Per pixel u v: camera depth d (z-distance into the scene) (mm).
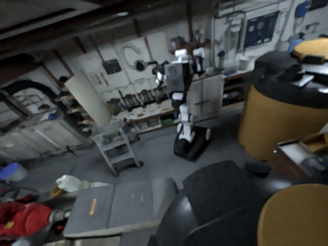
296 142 983
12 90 1388
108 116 2684
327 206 420
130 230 1476
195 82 1963
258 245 409
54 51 1921
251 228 455
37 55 1774
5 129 2329
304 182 517
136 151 2383
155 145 2385
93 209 1384
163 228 586
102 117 2439
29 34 227
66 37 683
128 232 1503
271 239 395
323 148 865
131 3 219
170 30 1974
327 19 2158
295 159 897
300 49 1261
